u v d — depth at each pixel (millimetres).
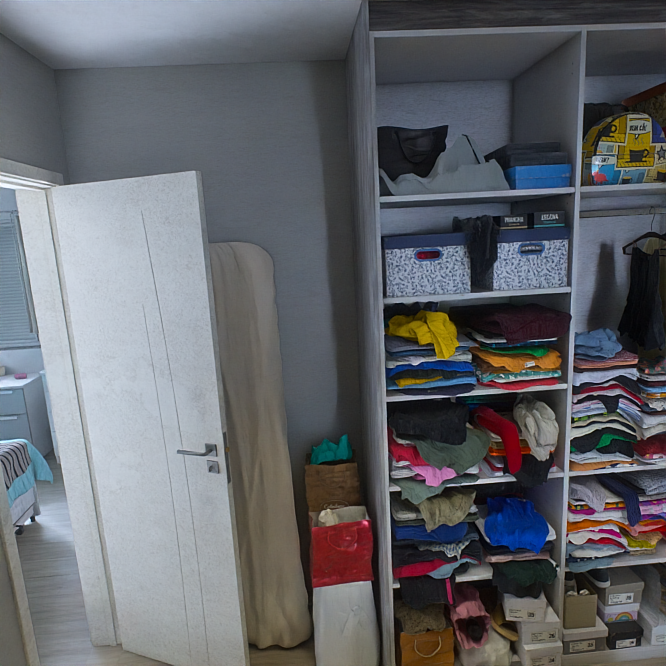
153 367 2007
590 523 2070
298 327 2383
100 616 2431
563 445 2001
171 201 1821
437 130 2054
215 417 1946
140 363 2024
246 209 2264
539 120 2019
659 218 2393
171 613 2251
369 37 1655
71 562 3127
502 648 2126
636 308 2198
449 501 2001
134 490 2179
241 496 2201
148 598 2284
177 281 1881
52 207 2066
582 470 2005
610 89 2265
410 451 1939
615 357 1957
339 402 2467
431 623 2090
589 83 2254
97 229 1966
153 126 2172
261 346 1990
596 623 2199
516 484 2382
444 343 1829
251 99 2179
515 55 1910
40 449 4624
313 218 2292
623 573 2256
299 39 1927
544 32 1695
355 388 2460
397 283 1832
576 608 2156
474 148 1850
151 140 2182
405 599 2040
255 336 1988
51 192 2054
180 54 2015
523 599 2078
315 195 2274
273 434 2095
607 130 1802
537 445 1878
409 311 2246
